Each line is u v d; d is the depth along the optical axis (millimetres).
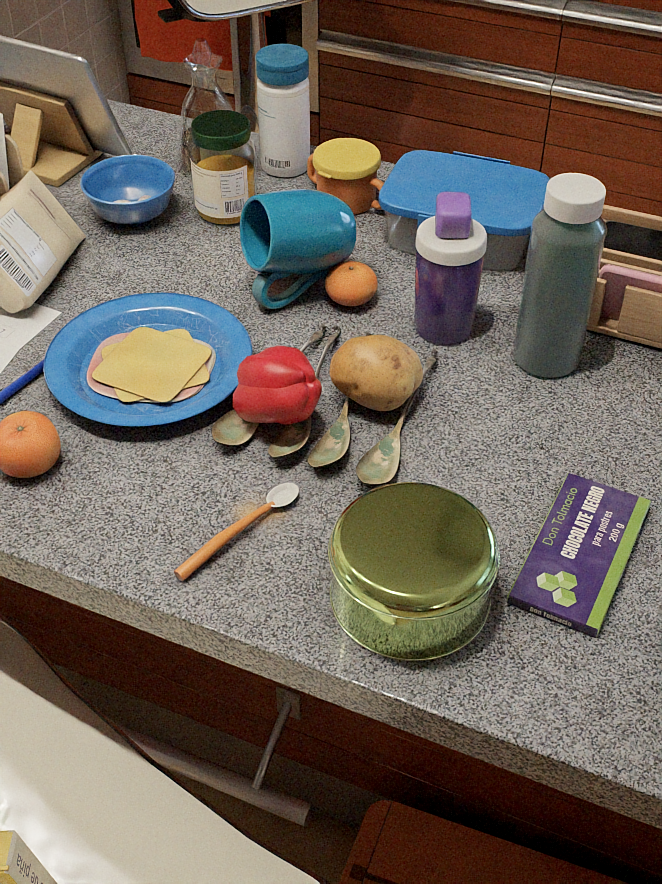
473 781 1465
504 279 1235
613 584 909
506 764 838
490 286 1226
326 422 1066
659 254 1236
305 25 2751
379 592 827
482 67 2628
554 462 1027
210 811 1029
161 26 2853
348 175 1283
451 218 1061
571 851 1478
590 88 2551
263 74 1301
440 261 1073
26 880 869
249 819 1723
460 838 1462
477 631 884
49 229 1213
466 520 877
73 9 2793
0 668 1089
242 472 1017
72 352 1119
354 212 1325
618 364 1129
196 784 1766
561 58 2534
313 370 1012
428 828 1472
